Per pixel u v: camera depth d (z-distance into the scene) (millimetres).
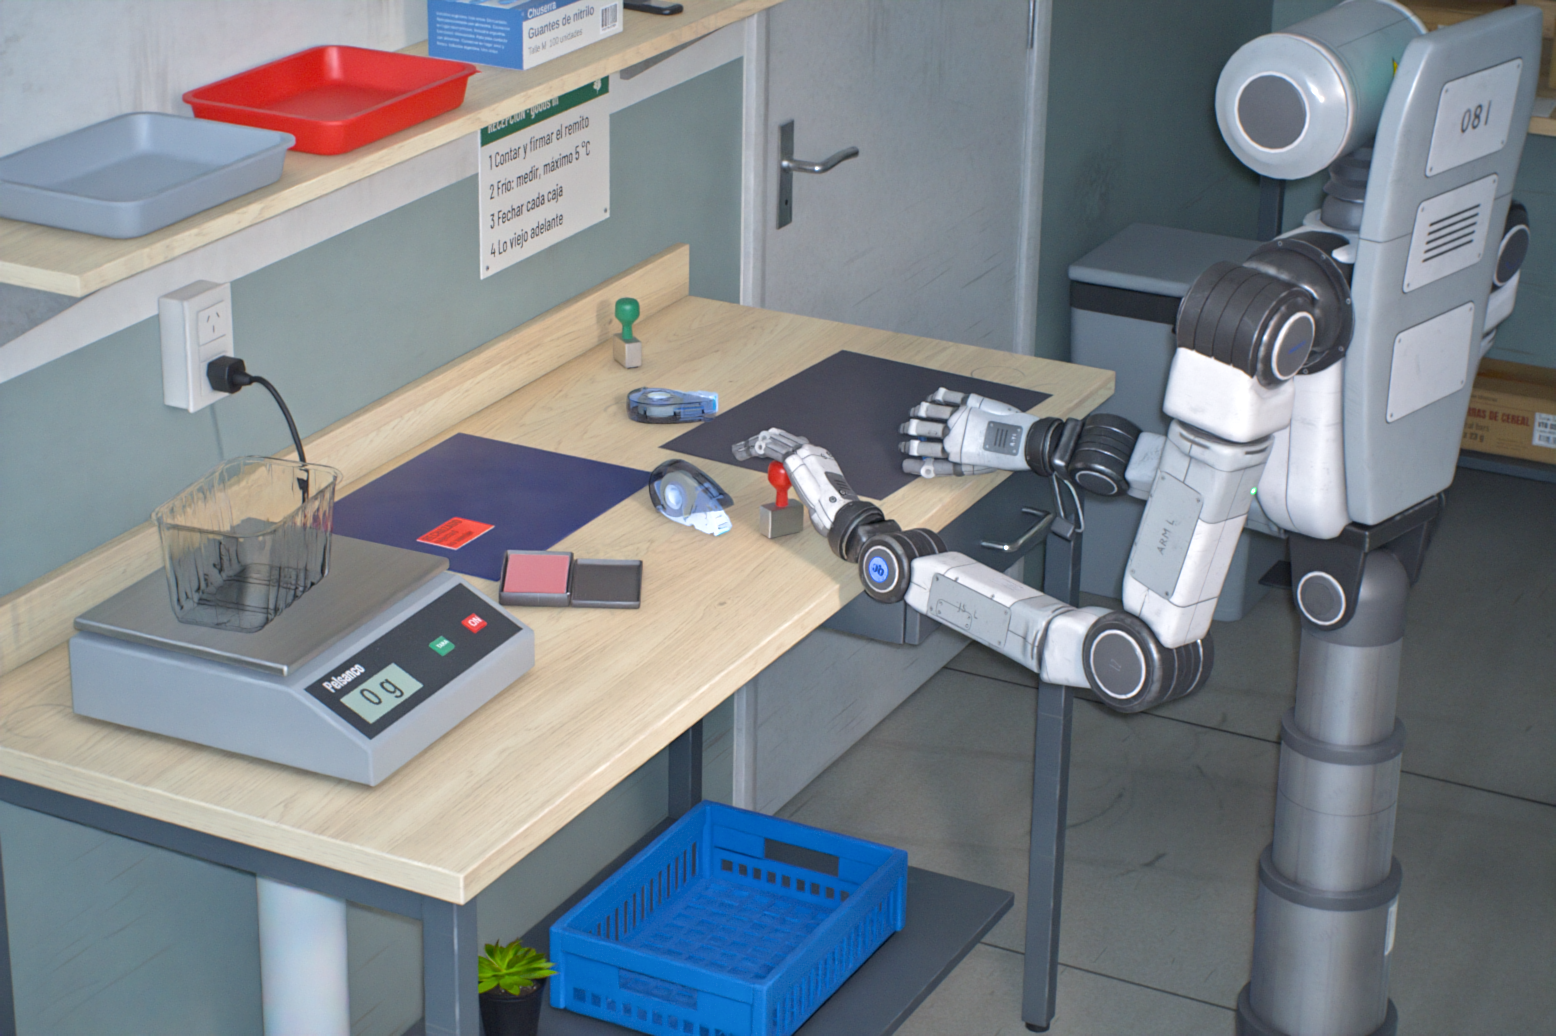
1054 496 3539
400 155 3169
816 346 4030
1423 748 5084
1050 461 3517
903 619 3575
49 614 3137
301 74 3333
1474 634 5502
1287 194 6336
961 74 4940
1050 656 3096
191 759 2928
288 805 2845
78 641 2961
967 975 4407
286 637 2926
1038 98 5200
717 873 4254
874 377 3921
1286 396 2908
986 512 3689
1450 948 4491
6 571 3095
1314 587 3084
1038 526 3736
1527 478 6196
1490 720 5183
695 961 4073
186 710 2929
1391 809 3186
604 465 3626
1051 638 3094
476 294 3776
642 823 4432
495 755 2942
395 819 2822
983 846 4760
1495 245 3040
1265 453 2924
